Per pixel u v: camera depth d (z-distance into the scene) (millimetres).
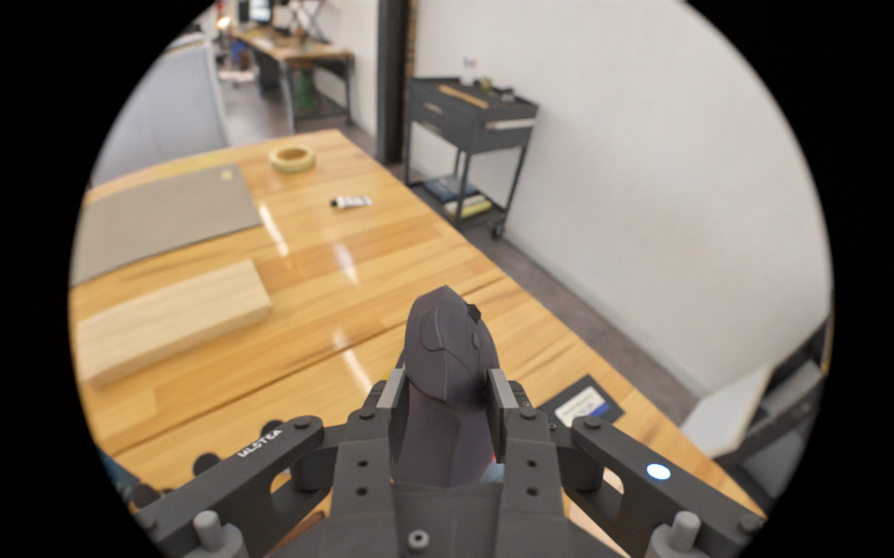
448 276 580
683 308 1568
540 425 97
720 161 1209
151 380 374
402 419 125
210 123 1663
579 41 1458
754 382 1263
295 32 3838
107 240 522
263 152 824
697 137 1244
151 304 412
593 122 1583
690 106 1215
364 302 512
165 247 529
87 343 352
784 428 864
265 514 76
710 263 1391
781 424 871
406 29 2289
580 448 93
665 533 64
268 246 573
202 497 64
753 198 1159
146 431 331
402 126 2822
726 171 1205
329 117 3687
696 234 1398
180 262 518
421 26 2243
